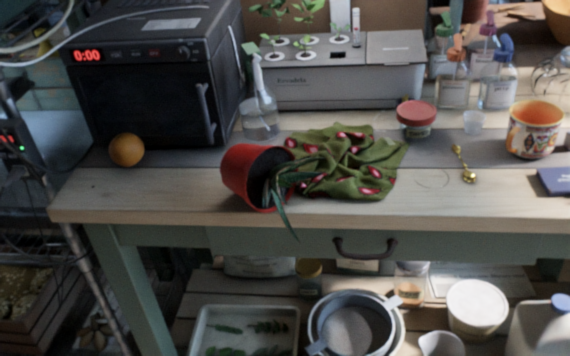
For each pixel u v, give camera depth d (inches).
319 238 38.29
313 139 42.15
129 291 46.01
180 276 74.05
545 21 58.93
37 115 62.85
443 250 37.29
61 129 119.22
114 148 41.05
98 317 65.17
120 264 43.88
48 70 58.67
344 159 38.54
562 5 57.49
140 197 39.20
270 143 43.28
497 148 39.54
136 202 38.77
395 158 39.67
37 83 59.97
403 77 43.18
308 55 44.74
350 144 40.08
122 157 41.11
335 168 38.63
